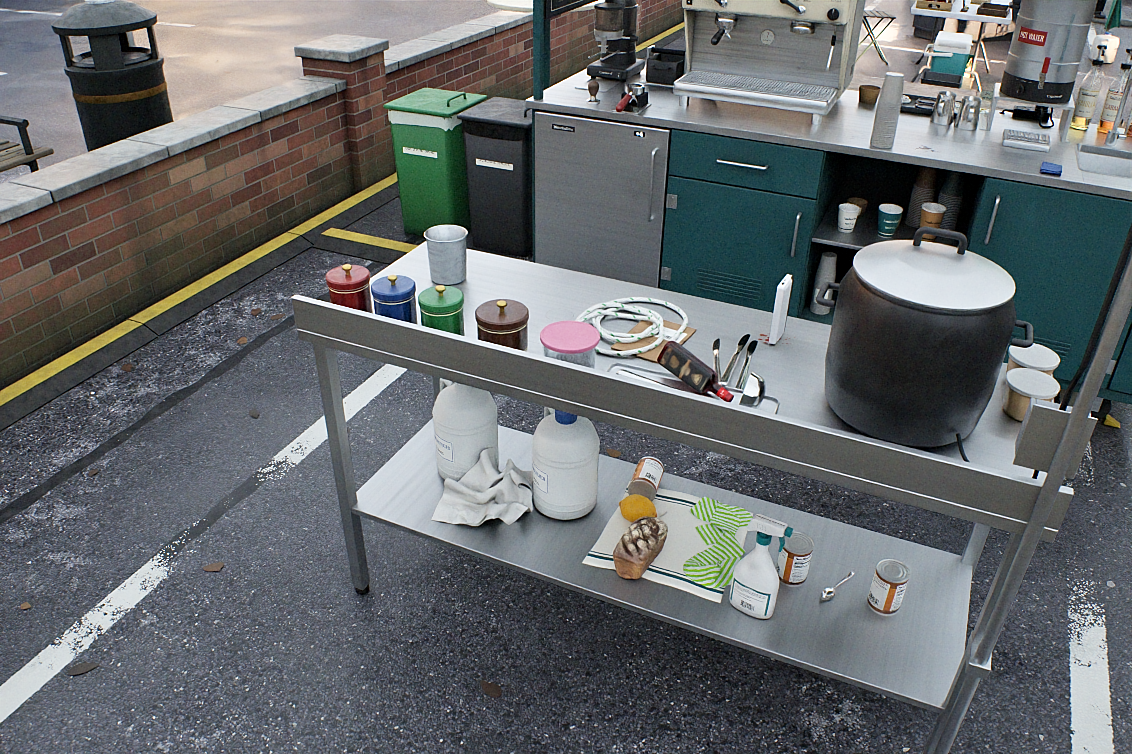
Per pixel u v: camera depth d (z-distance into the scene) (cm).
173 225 392.7
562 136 347.9
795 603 202.7
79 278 353.4
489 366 181.0
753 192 326.2
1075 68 304.3
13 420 313.8
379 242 442.1
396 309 194.4
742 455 164.8
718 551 216.3
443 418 227.7
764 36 334.8
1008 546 154.3
